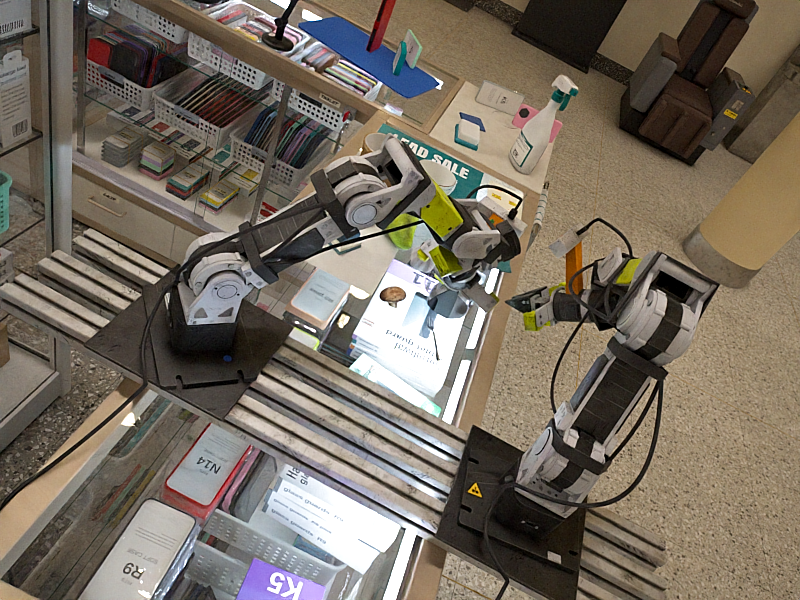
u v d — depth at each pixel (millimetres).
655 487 2435
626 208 4157
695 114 4881
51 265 863
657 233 4069
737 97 4794
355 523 892
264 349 895
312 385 928
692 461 2626
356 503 904
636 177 4609
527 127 1679
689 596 2131
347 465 829
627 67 6097
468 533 812
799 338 3797
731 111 4865
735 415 2978
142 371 778
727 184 5284
